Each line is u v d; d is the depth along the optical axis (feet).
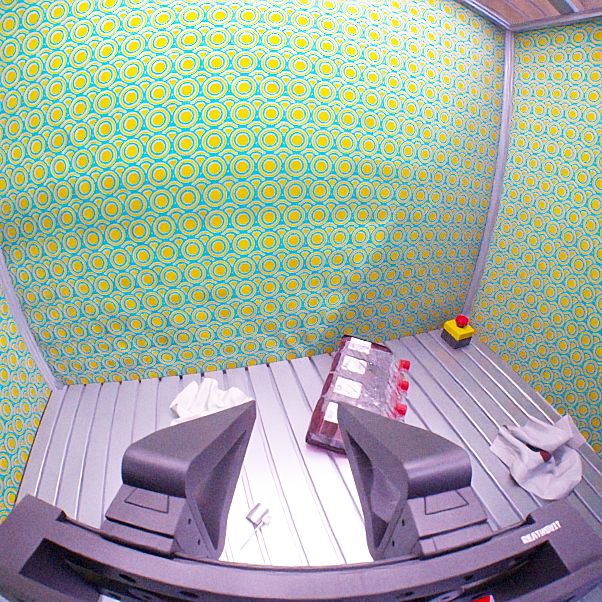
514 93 1.655
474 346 2.556
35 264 1.342
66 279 1.476
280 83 1.363
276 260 1.911
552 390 1.784
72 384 1.956
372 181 1.836
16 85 0.797
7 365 1.210
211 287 1.858
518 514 1.087
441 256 2.345
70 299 1.543
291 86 1.388
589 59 0.928
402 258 2.221
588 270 1.438
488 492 1.258
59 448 1.308
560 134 1.399
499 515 1.106
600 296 1.354
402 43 1.371
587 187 1.317
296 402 1.969
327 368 2.287
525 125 1.680
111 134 1.201
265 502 1.303
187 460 0.205
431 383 2.135
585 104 1.107
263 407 1.913
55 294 1.485
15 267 1.282
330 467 1.522
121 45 0.952
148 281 1.694
